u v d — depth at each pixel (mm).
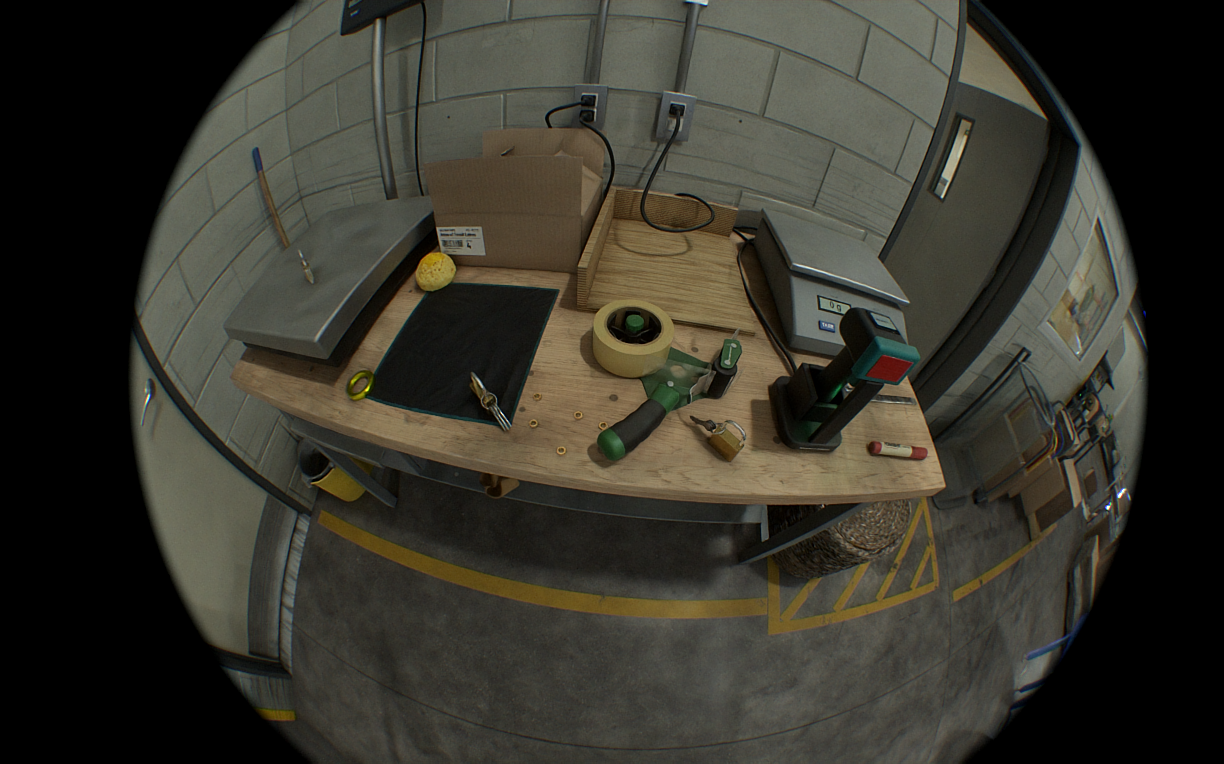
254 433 625
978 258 971
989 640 674
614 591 1037
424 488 1152
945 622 870
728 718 727
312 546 836
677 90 557
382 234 484
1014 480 1031
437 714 581
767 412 474
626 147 700
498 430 405
